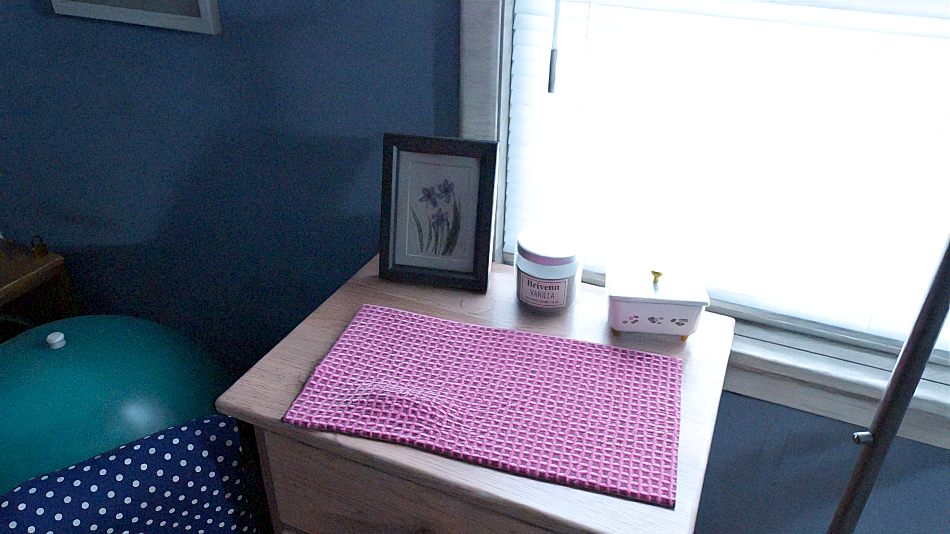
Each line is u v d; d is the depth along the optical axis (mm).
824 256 979
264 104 1230
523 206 1135
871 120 878
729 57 916
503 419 818
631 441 792
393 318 983
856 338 1051
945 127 852
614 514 711
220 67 1230
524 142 1081
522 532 764
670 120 979
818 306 1019
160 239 1512
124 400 1140
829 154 923
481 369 895
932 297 656
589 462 763
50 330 1225
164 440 978
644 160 1021
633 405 842
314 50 1138
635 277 954
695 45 919
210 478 993
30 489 902
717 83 930
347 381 869
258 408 833
